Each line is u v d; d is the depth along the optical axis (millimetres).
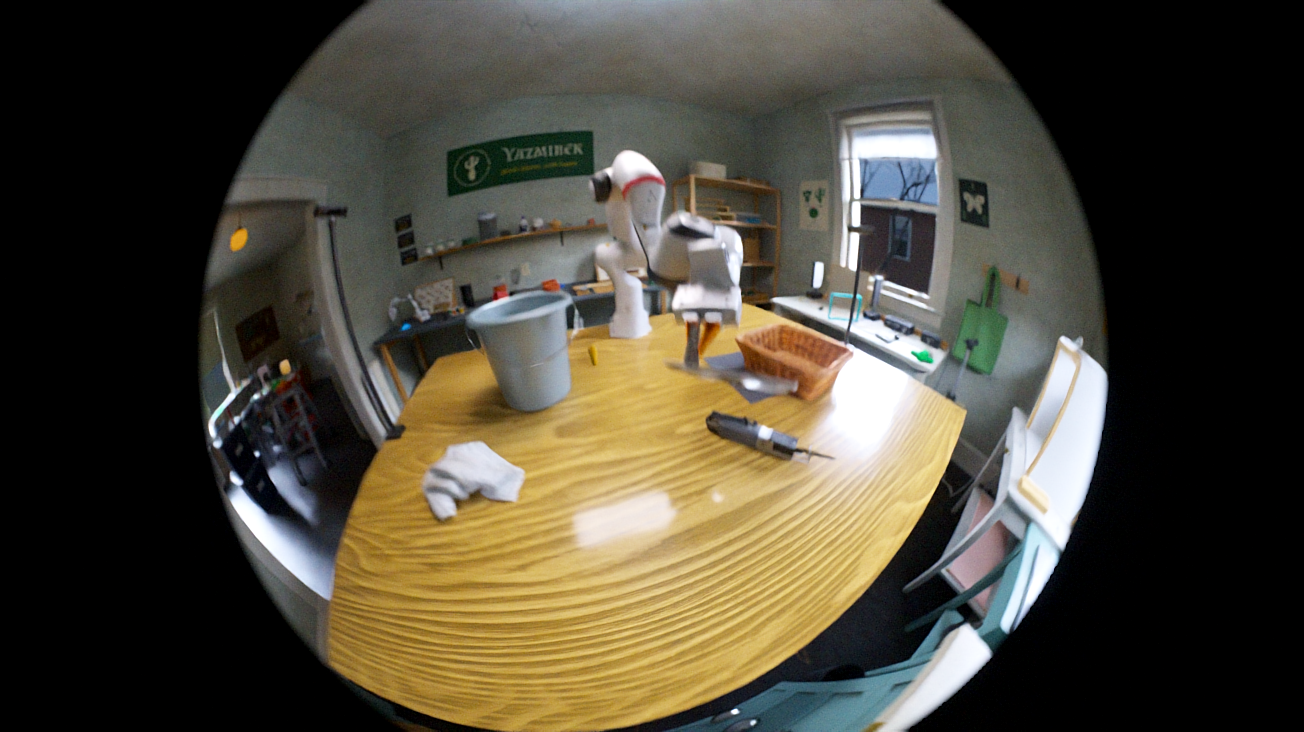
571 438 570
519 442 551
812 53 809
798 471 442
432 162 1455
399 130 1103
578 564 306
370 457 1282
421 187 1512
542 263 2262
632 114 1914
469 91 1102
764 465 470
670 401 691
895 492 332
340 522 661
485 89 1169
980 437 810
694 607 243
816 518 341
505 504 394
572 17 631
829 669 280
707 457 506
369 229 1243
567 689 123
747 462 483
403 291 1808
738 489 427
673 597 260
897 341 1214
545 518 378
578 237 2284
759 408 638
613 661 171
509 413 651
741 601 242
